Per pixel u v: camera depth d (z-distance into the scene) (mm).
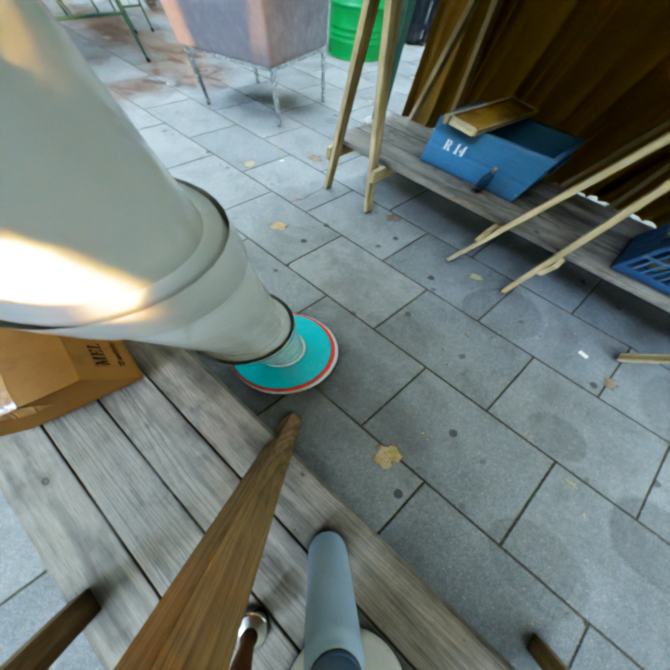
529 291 978
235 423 446
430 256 1030
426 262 1013
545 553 596
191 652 111
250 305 161
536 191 867
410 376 781
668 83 656
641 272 673
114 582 342
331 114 1543
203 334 144
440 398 755
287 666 318
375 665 294
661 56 626
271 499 256
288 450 410
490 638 523
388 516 609
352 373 773
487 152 754
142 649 112
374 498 624
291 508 394
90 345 413
